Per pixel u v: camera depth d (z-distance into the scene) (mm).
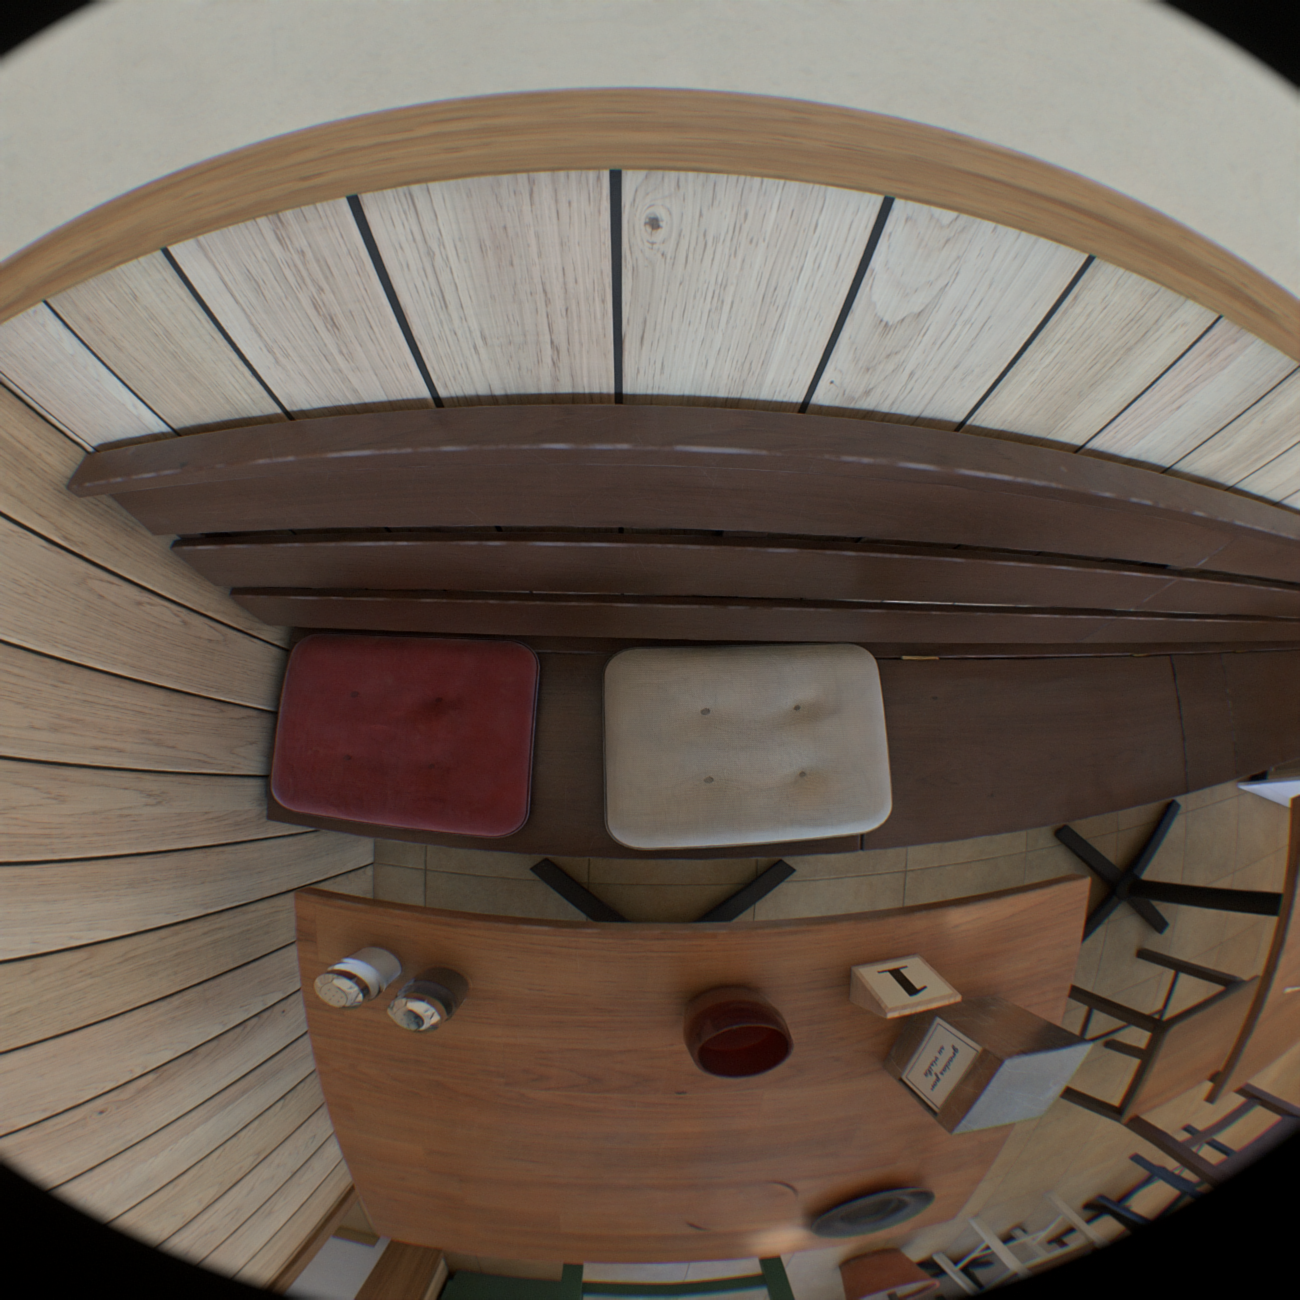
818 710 676
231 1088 316
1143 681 719
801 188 166
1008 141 108
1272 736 652
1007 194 132
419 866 996
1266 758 633
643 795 630
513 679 687
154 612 480
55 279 143
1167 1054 346
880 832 640
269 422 354
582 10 67
